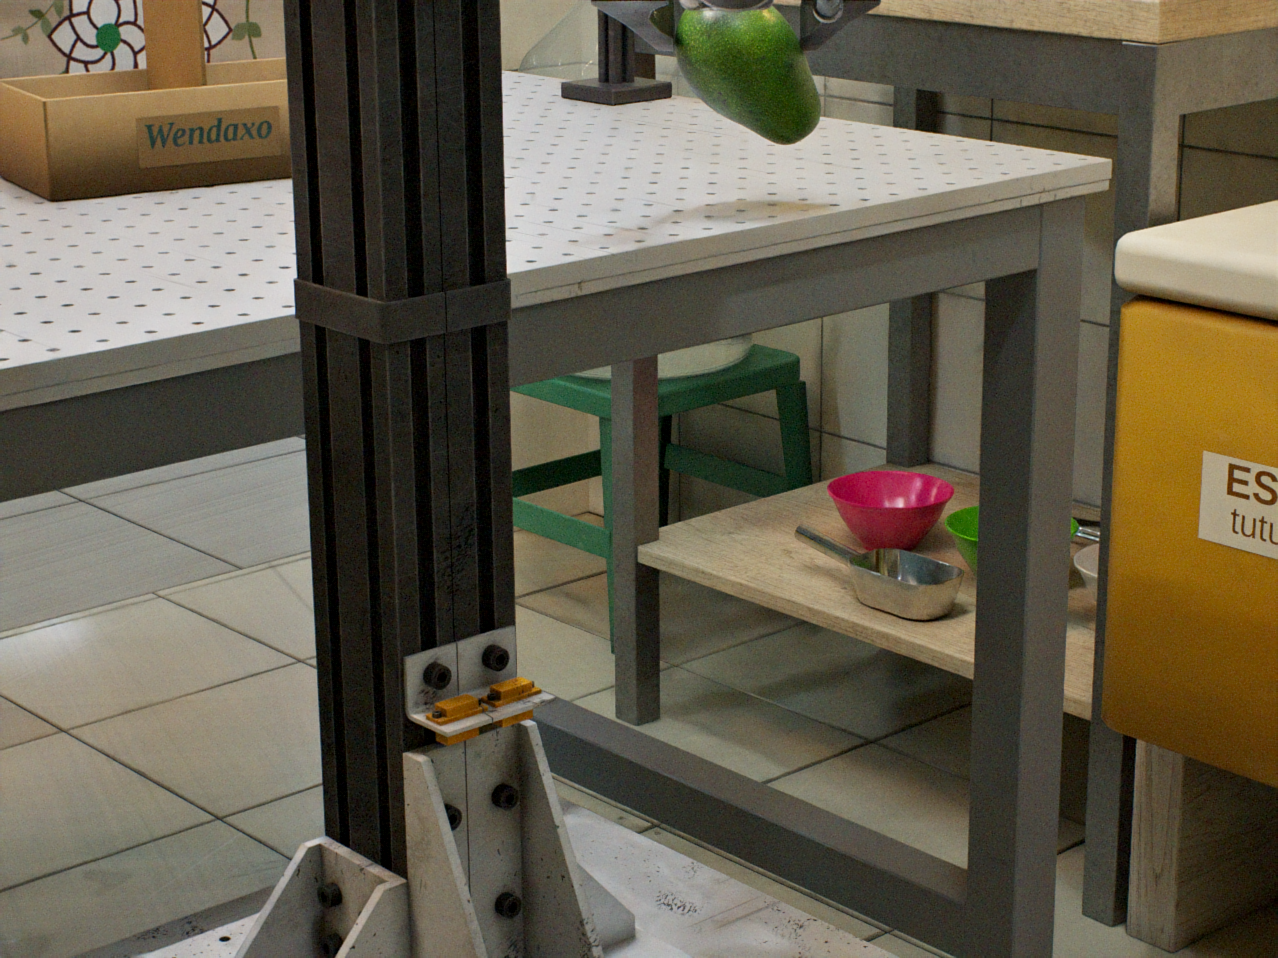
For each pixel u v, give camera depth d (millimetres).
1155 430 1926
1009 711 1654
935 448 2834
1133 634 1983
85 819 2404
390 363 962
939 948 1750
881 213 1433
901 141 1642
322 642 1038
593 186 1490
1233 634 1909
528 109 1795
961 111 2704
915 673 2756
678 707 2666
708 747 2561
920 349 2791
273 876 2281
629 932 1120
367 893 1039
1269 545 1866
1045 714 1663
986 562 1642
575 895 1032
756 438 3057
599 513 3319
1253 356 1844
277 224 1384
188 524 3299
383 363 963
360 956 1016
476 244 987
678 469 3129
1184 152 2496
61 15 1871
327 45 948
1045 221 1552
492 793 1037
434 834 1002
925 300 2779
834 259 1430
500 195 980
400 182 947
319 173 970
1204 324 1874
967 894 1718
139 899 2238
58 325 1152
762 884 2257
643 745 1997
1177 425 1909
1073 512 2655
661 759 1969
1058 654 1658
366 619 1009
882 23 2164
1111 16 1973
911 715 2639
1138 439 1940
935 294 2787
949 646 2271
